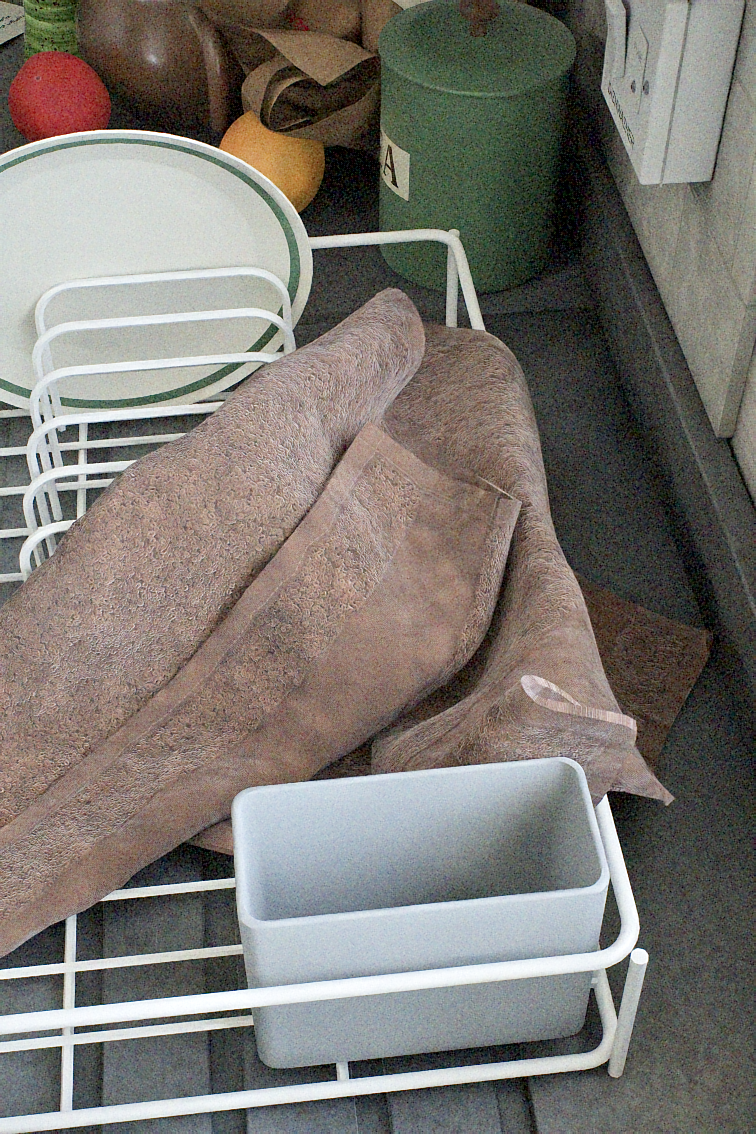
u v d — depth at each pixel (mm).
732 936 618
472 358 724
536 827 559
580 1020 561
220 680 649
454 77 818
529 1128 570
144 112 1017
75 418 675
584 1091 573
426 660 630
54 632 633
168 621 644
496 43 837
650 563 760
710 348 729
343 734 636
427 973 510
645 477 802
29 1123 552
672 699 696
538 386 852
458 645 635
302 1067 578
